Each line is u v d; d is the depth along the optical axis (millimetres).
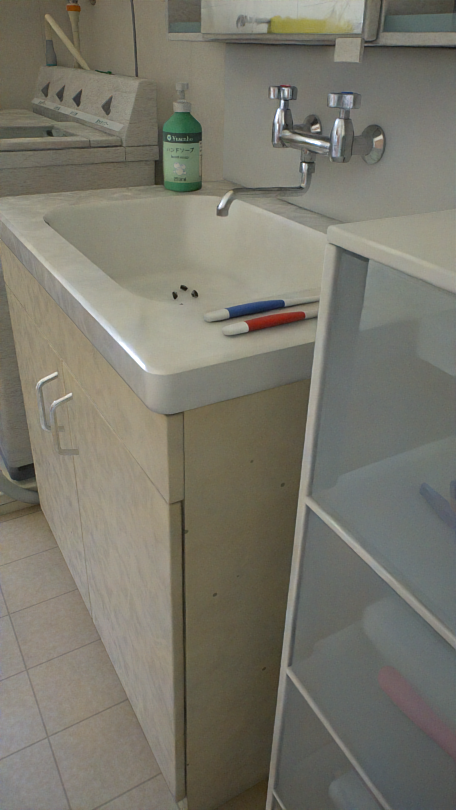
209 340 604
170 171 1194
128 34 1644
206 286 1143
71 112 1625
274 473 690
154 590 751
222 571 722
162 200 1165
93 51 1886
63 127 1491
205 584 717
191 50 1379
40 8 1890
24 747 1054
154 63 1550
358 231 421
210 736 873
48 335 957
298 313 647
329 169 1028
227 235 1176
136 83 1323
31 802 979
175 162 1181
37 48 1933
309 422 512
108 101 1424
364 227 431
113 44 1744
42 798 985
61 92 1706
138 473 699
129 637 936
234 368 587
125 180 1399
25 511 1579
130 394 659
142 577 788
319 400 496
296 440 684
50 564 1422
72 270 778
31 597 1336
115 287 728
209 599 733
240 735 915
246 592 764
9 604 1318
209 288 1134
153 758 1043
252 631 809
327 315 459
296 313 646
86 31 1899
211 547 693
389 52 864
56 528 1334
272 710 929
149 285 1138
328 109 998
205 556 695
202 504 655
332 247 436
